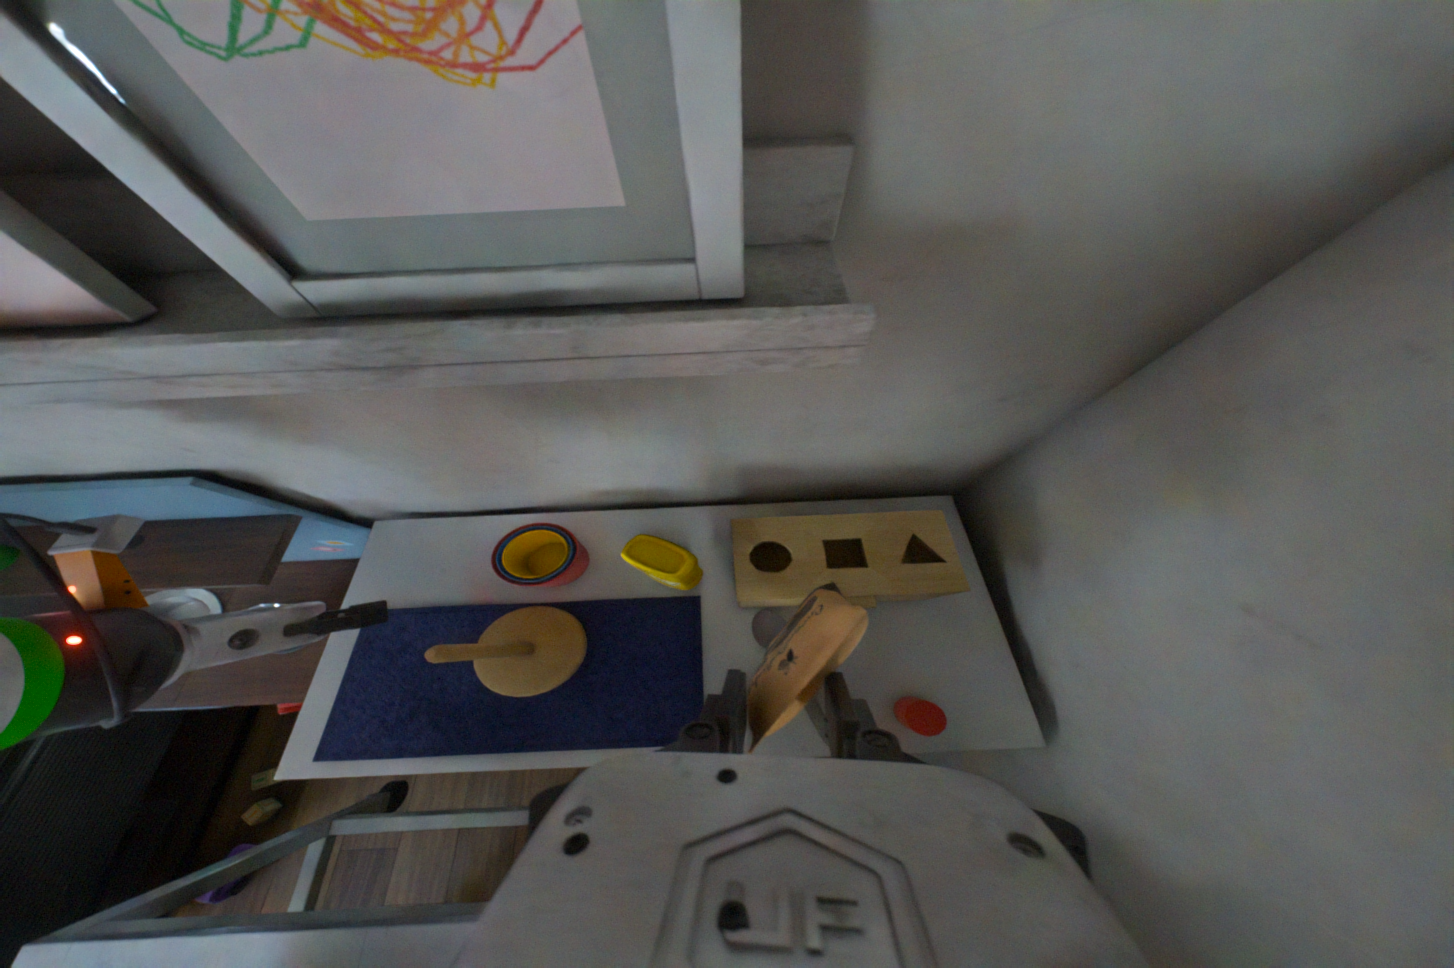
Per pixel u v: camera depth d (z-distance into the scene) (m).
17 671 0.245
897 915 0.064
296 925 0.472
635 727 0.450
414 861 0.948
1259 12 0.140
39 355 0.155
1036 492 0.460
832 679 0.166
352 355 0.161
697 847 0.078
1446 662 0.200
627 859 0.076
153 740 0.987
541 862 0.077
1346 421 0.226
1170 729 0.334
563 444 0.419
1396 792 0.219
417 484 0.503
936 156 0.178
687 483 0.537
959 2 0.135
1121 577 0.366
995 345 0.299
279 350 0.157
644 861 0.075
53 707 0.257
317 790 1.020
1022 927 0.063
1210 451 0.291
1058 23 0.140
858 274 0.235
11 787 0.795
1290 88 0.160
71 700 0.264
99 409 0.329
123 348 0.154
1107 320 0.279
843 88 0.155
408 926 0.462
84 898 0.868
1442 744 0.203
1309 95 0.163
